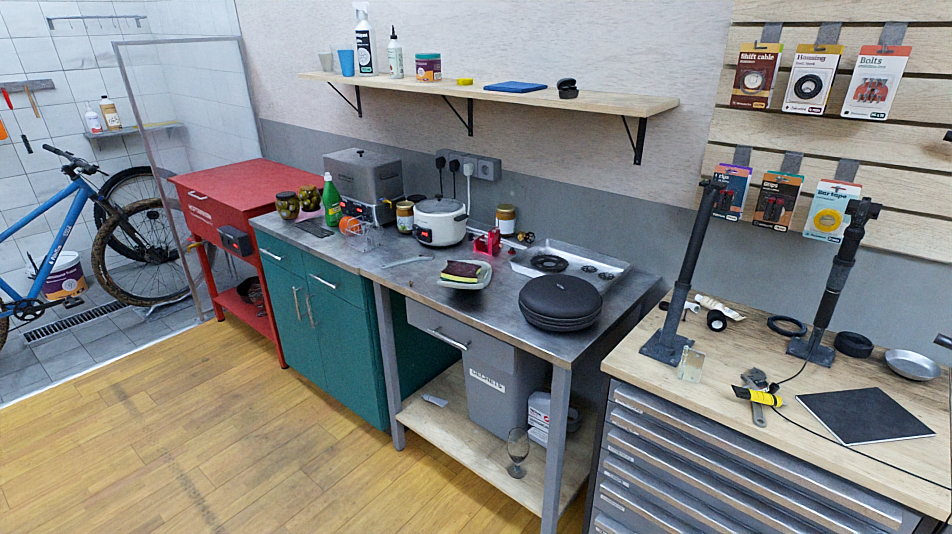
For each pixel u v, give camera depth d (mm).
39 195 3316
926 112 1091
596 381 2022
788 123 1263
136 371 2668
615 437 1314
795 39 1193
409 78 1952
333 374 2220
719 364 1262
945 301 1203
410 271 1716
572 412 2008
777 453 1070
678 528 1295
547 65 1656
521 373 1723
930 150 1109
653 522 1335
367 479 2027
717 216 1390
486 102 1873
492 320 1434
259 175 2698
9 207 3218
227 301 2973
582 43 1552
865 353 1267
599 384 2018
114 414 2379
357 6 1944
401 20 1998
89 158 3466
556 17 1576
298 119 2739
